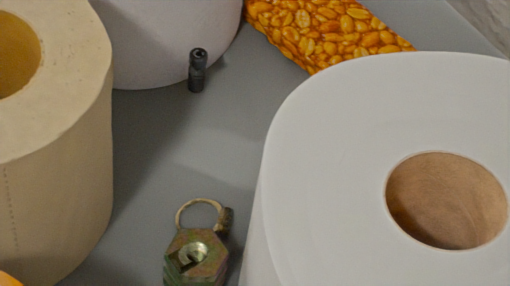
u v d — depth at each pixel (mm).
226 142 522
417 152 410
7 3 427
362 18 551
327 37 543
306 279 377
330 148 407
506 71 434
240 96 537
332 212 393
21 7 426
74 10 427
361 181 401
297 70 548
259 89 540
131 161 511
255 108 534
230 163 515
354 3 557
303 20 547
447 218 443
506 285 382
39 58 430
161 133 521
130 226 493
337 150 407
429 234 456
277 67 548
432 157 413
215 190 507
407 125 416
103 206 473
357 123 414
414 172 420
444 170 420
